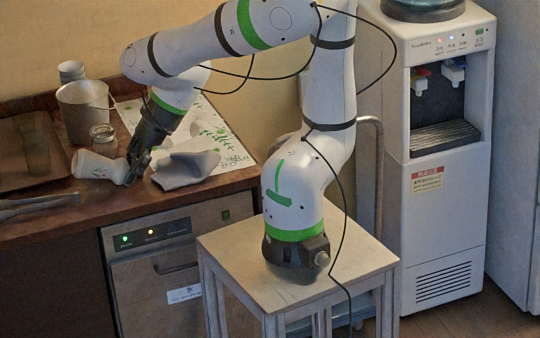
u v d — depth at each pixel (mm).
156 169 2617
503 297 3459
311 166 2292
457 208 3232
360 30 3121
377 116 3160
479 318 3375
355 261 2374
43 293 2527
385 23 2958
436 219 3220
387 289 2392
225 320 2601
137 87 3005
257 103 3219
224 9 2166
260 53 3143
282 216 2312
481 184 3224
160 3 2948
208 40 2198
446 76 3103
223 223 2655
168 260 2617
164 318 2696
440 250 3288
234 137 2746
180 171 2572
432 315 3405
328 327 2801
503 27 3049
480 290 3443
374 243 2429
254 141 3279
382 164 2950
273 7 2072
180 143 2734
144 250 2603
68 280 2536
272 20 2081
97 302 2598
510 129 3154
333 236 2463
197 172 2570
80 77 2823
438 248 3280
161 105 2459
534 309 3269
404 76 2932
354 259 2381
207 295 2545
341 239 2266
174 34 2271
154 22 2968
